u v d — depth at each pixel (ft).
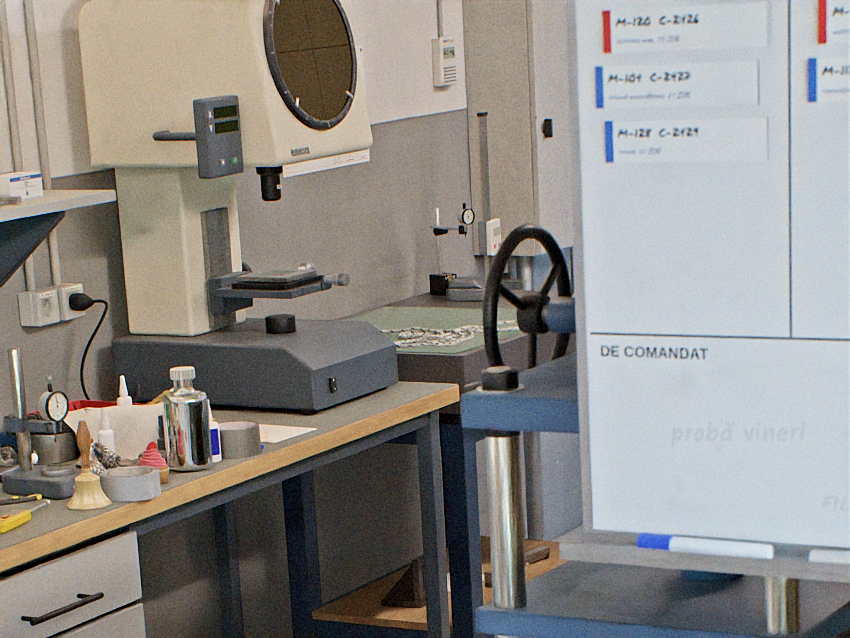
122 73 17.087
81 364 17.549
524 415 8.917
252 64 16.522
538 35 22.079
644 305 7.891
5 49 16.807
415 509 22.377
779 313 7.660
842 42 7.327
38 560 15.180
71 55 17.508
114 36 17.039
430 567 18.333
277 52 16.621
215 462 15.701
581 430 8.128
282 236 20.061
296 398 17.121
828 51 7.363
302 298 20.406
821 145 7.449
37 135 17.258
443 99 22.137
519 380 9.246
